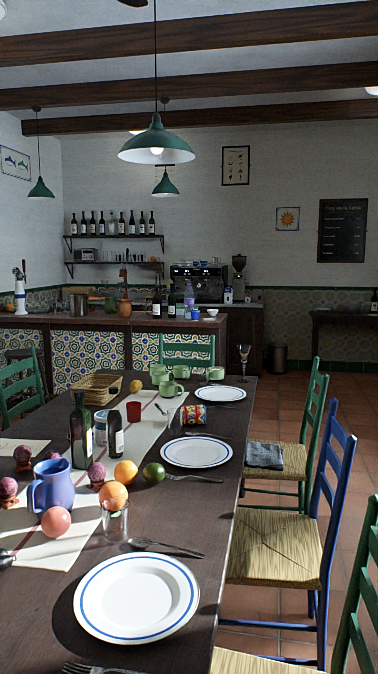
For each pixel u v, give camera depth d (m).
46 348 4.098
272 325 5.818
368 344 5.637
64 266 6.164
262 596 1.966
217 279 5.477
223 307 5.300
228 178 5.610
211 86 3.748
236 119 4.598
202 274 5.333
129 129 4.828
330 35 2.759
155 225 5.889
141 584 0.988
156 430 1.869
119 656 0.816
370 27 2.685
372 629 1.791
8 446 1.714
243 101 4.427
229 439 1.771
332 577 2.082
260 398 4.686
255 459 2.224
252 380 2.616
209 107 4.607
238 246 5.738
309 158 5.406
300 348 5.802
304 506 2.146
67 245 6.029
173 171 5.725
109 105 4.541
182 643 0.844
